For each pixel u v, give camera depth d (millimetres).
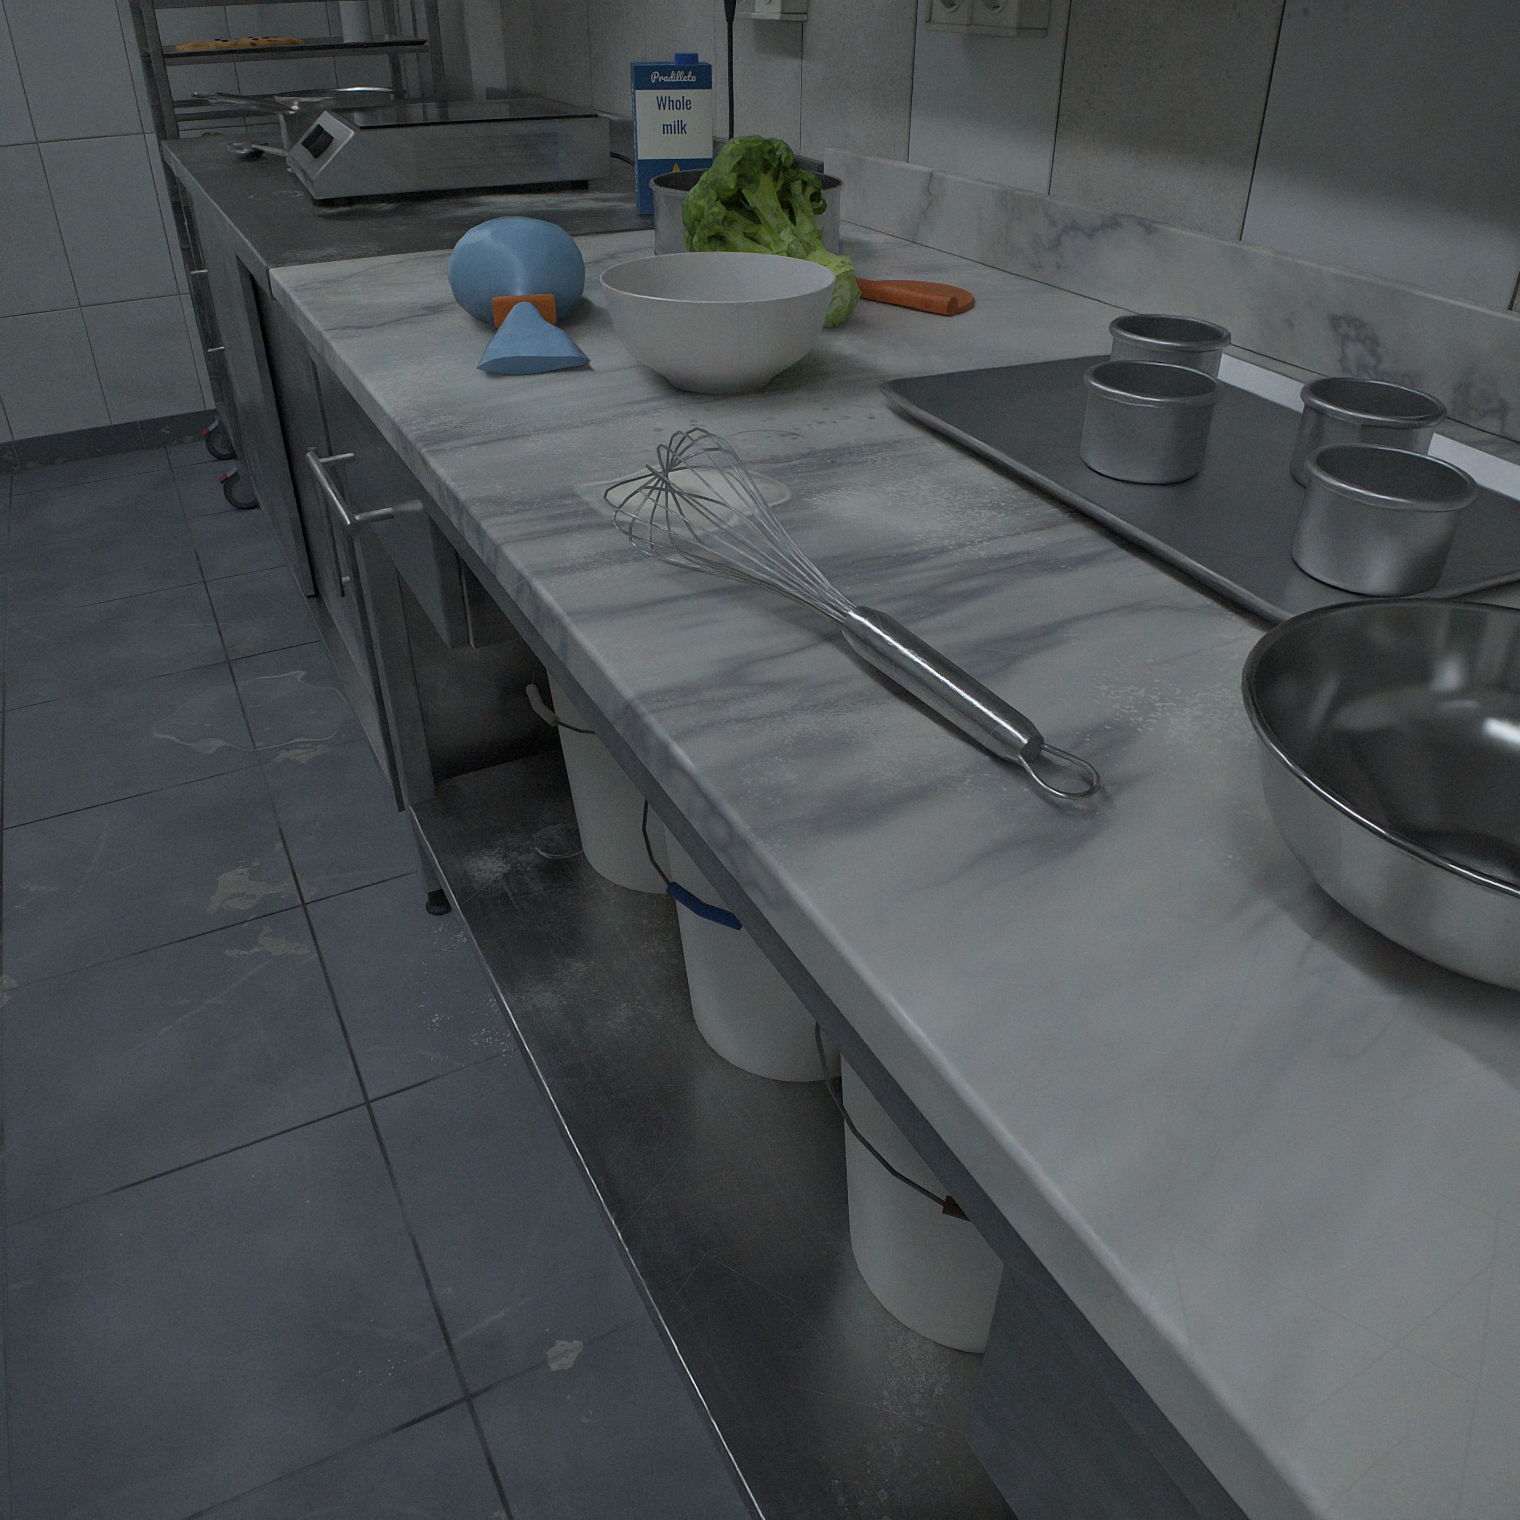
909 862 415
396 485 979
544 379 890
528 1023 1267
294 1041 1504
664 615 569
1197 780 458
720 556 615
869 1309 997
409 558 1010
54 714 2153
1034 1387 381
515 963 1343
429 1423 1104
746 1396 933
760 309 790
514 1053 1494
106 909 1708
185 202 2553
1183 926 388
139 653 2346
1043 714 497
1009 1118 323
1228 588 564
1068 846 423
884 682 518
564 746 1392
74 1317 1181
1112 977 368
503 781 1639
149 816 1897
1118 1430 341
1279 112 930
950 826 432
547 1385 1138
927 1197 853
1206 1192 303
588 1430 1102
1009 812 440
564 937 1379
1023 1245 347
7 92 2774
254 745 2074
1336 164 899
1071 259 1138
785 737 481
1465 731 435
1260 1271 284
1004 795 449
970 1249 868
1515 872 402
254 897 1736
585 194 1635
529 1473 1068
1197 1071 337
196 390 3331
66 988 1573
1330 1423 252
